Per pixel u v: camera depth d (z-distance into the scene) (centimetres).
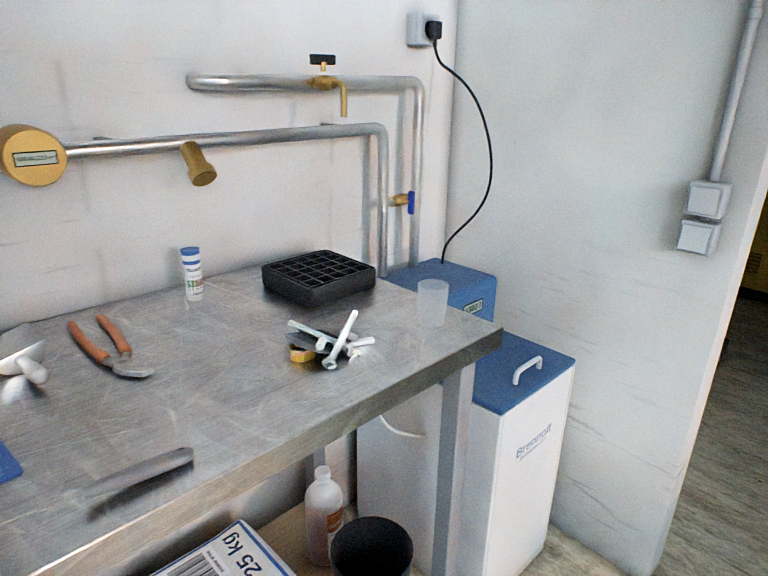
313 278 98.1
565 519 156.7
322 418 64.8
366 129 117.8
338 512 121.4
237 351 80.2
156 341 82.8
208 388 70.7
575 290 135.3
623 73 113.9
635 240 121.1
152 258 101.2
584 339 137.0
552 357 129.0
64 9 80.8
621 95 115.3
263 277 103.8
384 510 149.9
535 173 135.1
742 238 105.7
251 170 110.6
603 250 127.2
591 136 122.4
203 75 92.5
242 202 111.3
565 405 132.2
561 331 141.4
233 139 96.5
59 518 49.8
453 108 148.4
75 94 84.9
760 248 313.2
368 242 140.8
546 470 135.7
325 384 72.0
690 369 119.5
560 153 128.9
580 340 137.9
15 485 53.7
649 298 122.1
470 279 134.9
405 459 136.4
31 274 87.7
